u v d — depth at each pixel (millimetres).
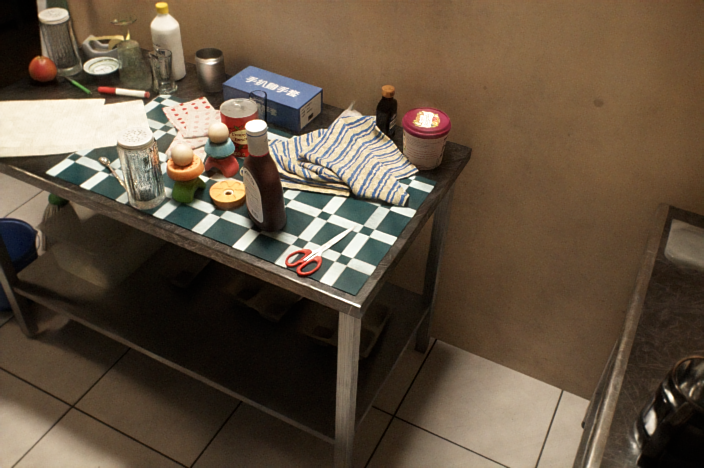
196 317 1976
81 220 2615
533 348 2065
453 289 2076
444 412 2034
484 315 2080
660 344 1212
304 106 1725
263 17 1815
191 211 1492
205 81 1855
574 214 1727
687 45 1377
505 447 1954
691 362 1013
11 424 1947
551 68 1534
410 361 2171
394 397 2067
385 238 1451
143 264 2130
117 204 1505
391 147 1693
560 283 1875
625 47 1434
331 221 1486
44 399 2014
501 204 1812
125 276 2088
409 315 2014
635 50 1428
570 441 1978
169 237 1460
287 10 1768
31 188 2749
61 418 1971
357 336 1430
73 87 1870
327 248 1416
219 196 1505
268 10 1795
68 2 2122
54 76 1869
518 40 1531
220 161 1574
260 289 2008
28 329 2161
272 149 1617
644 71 1445
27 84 1872
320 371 1850
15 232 2290
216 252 1413
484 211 1851
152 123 1747
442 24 1593
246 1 1810
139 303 2008
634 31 1407
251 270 1394
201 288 2063
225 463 1884
